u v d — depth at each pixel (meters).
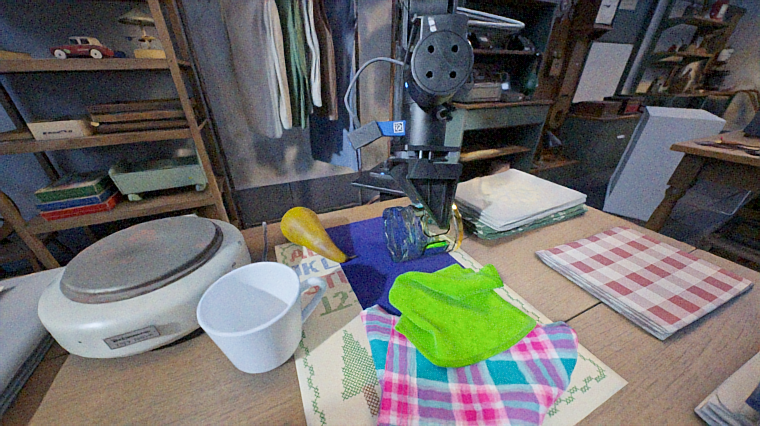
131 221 1.487
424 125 0.320
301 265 0.377
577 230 0.453
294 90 1.298
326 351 0.259
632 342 0.262
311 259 0.389
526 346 0.246
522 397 0.198
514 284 0.338
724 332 0.269
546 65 2.311
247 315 0.263
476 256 0.392
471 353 0.244
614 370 0.237
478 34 1.824
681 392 0.219
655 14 2.672
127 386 0.229
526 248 0.408
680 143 1.018
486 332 0.263
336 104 1.391
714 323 0.279
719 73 3.175
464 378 0.222
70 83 1.245
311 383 0.231
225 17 1.301
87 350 0.229
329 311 0.303
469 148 2.276
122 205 1.290
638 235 0.417
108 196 1.268
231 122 1.602
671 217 1.989
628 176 1.906
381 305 0.309
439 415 0.196
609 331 0.274
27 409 0.212
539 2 1.819
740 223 1.208
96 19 1.184
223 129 1.602
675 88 2.830
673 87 2.839
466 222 0.457
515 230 0.447
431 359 0.235
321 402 0.218
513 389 0.206
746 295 0.314
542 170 2.488
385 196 0.765
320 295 0.251
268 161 1.799
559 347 0.236
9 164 1.286
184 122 1.193
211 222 0.338
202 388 0.228
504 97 1.873
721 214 2.024
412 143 0.330
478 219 0.451
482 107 1.783
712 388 0.221
